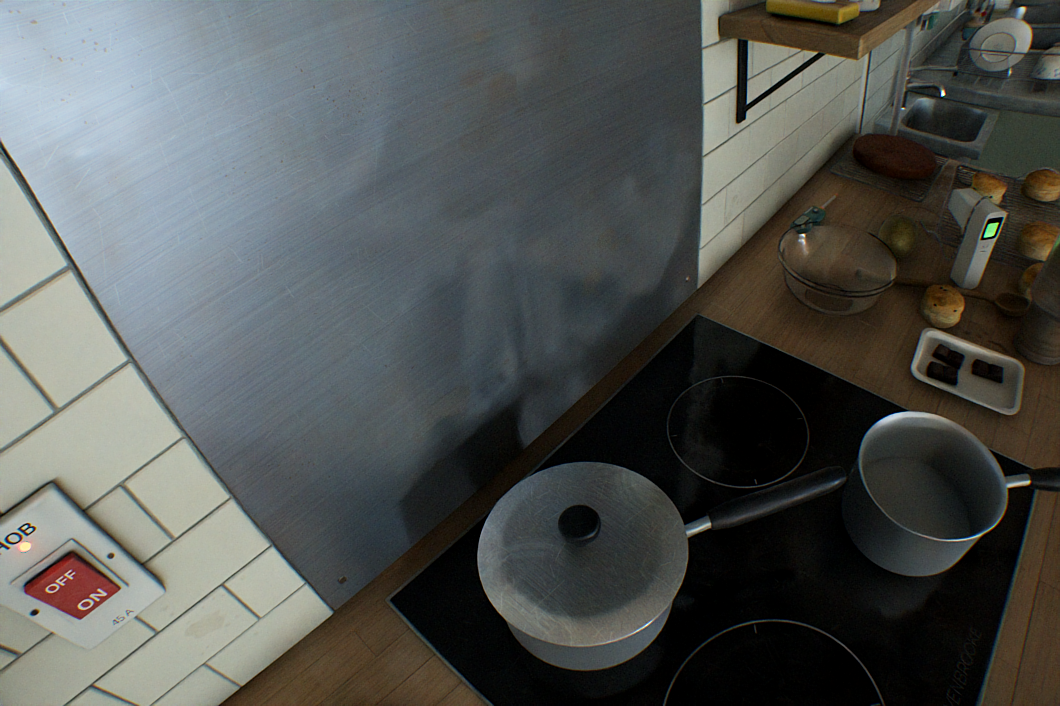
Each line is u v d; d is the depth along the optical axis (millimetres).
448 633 547
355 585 591
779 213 1045
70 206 274
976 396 644
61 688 364
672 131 682
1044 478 448
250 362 406
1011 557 479
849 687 430
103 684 390
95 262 297
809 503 587
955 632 441
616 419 729
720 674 469
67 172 265
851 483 545
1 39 221
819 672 447
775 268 919
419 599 580
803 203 1063
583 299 684
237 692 514
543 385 695
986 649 424
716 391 736
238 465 430
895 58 1406
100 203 286
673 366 783
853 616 479
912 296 813
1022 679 406
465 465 647
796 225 973
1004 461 561
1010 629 435
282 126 353
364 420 511
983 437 597
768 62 799
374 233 442
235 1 294
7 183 243
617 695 473
